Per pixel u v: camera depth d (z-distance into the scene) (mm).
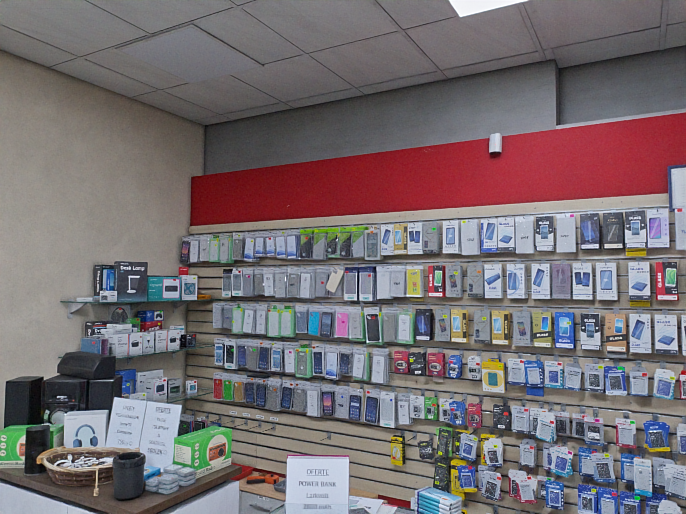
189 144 4318
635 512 2543
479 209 3139
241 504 3591
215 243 4008
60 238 3341
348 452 3475
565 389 2860
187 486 2282
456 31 2806
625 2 2512
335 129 3844
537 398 2927
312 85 3572
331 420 3549
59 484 2292
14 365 3079
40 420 2707
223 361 3922
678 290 2634
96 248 3560
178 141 4215
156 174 4016
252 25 2755
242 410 3918
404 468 3281
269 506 3479
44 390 2714
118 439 2601
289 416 3714
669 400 2627
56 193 3325
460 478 2962
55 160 3324
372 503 2175
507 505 2974
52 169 3306
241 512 3588
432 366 3118
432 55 3098
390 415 3256
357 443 3447
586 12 2605
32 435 2411
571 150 2928
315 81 3502
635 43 2932
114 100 3709
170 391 3762
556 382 2788
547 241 2867
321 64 3226
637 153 2771
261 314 3772
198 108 4047
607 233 2726
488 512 3022
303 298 3710
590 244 2750
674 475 2436
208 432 2513
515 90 3232
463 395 3124
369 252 3368
